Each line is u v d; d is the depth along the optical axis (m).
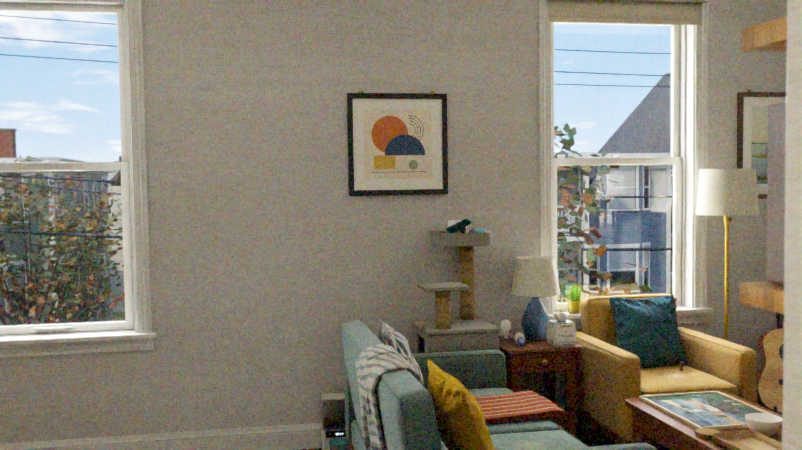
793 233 0.964
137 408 4.590
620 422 4.252
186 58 4.540
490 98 4.863
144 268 4.541
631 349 4.682
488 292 4.923
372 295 4.797
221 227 4.621
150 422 4.607
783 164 1.143
